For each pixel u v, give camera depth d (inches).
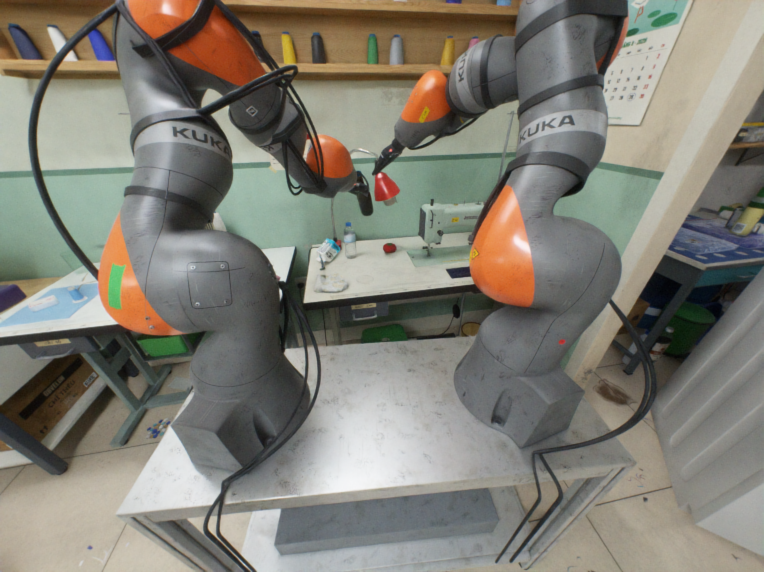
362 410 25.00
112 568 37.67
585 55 16.04
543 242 16.44
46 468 46.04
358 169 52.43
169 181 15.76
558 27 15.96
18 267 51.13
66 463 48.25
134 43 16.61
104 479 46.97
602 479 22.48
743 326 40.31
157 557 38.52
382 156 35.95
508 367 21.18
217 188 18.09
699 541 39.14
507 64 22.18
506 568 37.04
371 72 41.96
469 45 43.68
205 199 17.79
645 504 42.85
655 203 36.23
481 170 56.74
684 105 32.37
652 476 46.11
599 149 16.92
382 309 43.74
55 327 36.02
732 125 30.48
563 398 19.31
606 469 21.38
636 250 39.17
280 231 56.12
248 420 20.45
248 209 52.78
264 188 51.30
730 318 42.88
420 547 34.63
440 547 34.60
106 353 64.15
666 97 34.01
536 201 17.01
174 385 63.20
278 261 51.56
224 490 19.48
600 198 43.86
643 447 50.08
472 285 43.66
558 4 15.66
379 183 45.01
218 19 16.96
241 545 39.43
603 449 21.83
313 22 40.31
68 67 36.11
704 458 40.44
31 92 39.33
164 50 16.58
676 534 39.80
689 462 42.79
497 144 54.53
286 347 53.49
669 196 34.62
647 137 36.48
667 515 41.67
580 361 50.95
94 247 51.58
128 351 55.07
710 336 45.88
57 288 44.38
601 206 43.83
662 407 52.74
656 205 36.14
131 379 64.91
